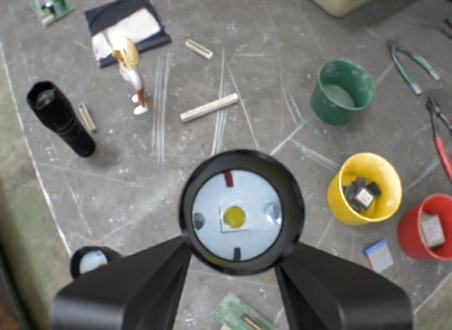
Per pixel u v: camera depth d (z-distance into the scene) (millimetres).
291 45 500
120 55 332
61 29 495
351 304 66
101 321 64
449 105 481
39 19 504
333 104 400
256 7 530
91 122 426
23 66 463
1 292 945
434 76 492
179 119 439
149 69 468
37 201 1250
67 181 398
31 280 1128
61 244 1193
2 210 1222
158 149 421
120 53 327
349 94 467
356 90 449
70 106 318
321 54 498
